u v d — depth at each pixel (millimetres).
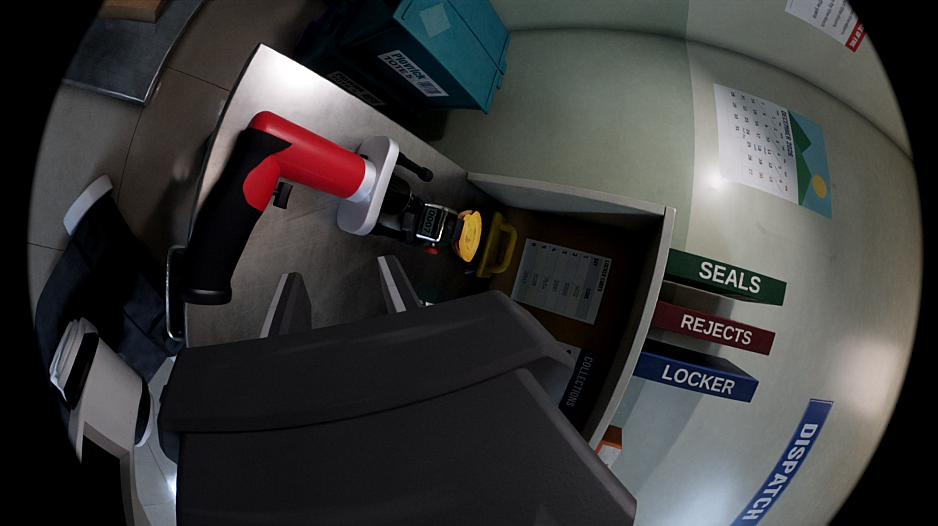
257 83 170
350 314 352
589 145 630
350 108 274
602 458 382
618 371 387
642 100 569
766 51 321
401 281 98
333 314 326
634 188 571
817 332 274
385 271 106
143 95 248
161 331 369
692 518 327
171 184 458
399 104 713
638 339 352
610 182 599
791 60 268
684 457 409
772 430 291
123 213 314
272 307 77
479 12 515
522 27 746
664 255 349
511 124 738
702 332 315
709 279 320
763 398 336
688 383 311
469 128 803
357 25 422
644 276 439
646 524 391
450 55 489
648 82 561
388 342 54
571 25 665
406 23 367
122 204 306
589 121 635
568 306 587
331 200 290
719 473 340
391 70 552
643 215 395
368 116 299
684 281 395
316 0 633
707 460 373
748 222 424
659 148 545
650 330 519
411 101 719
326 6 682
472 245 534
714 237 468
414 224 409
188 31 303
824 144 269
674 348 430
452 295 584
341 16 434
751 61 388
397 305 83
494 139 758
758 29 279
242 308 213
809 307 303
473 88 591
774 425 292
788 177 357
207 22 344
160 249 457
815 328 281
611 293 547
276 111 199
